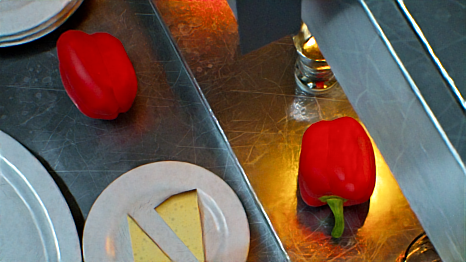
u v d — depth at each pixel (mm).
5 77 835
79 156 810
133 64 840
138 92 831
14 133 817
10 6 826
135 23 855
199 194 785
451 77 267
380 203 750
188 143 815
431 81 266
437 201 293
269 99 781
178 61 842
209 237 776
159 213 778
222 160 809
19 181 787
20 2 828
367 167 688
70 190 799
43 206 777
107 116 797
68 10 829
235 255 764
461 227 282
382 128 315
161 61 842
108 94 769
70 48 762
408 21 275
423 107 265
